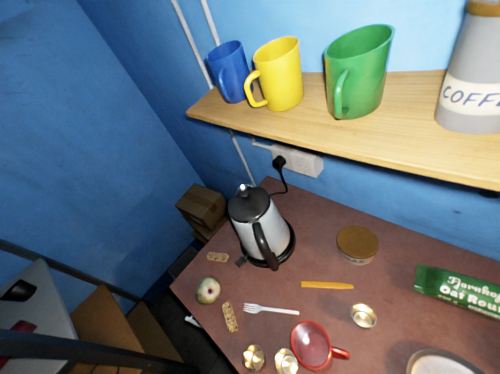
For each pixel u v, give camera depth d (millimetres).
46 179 1100
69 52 1016
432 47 371
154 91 1114
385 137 334
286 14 465
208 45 659
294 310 633
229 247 817
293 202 846
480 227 541
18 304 1037
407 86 382
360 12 393
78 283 1367
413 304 569
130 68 1106
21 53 939
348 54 372
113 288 1521
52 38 976
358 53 369
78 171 1167
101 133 1176
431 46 371
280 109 449
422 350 505
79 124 1108
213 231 1474
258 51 430
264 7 484
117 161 1268
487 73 251
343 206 773
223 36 602
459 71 268
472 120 284
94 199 1258
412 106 353
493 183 259
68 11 984
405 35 379
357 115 367
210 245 849
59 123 1063
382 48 305
